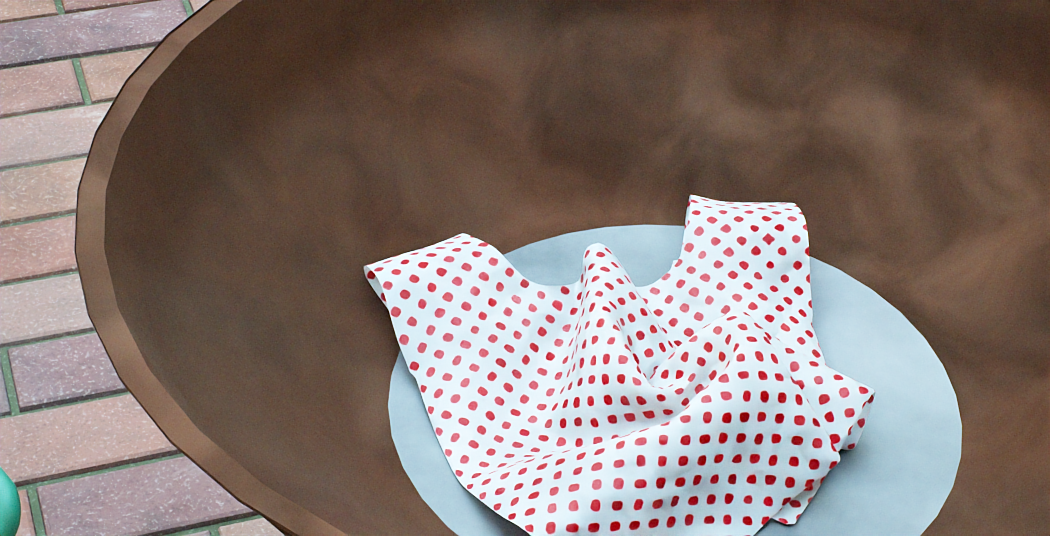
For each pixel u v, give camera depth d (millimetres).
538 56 1236
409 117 1200
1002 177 1173
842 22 1233
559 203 1224
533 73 1233
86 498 1357
